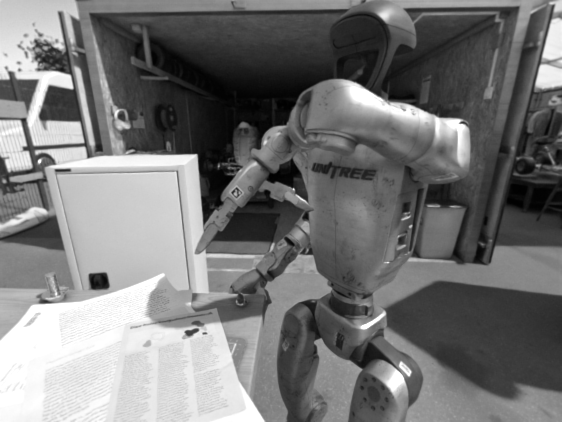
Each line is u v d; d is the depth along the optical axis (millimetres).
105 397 329
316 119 296
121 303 514
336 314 576
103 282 1191
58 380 351
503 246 2839
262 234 3149
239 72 4187
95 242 1135
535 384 1290
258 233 3180
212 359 384
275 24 2300
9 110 3448
